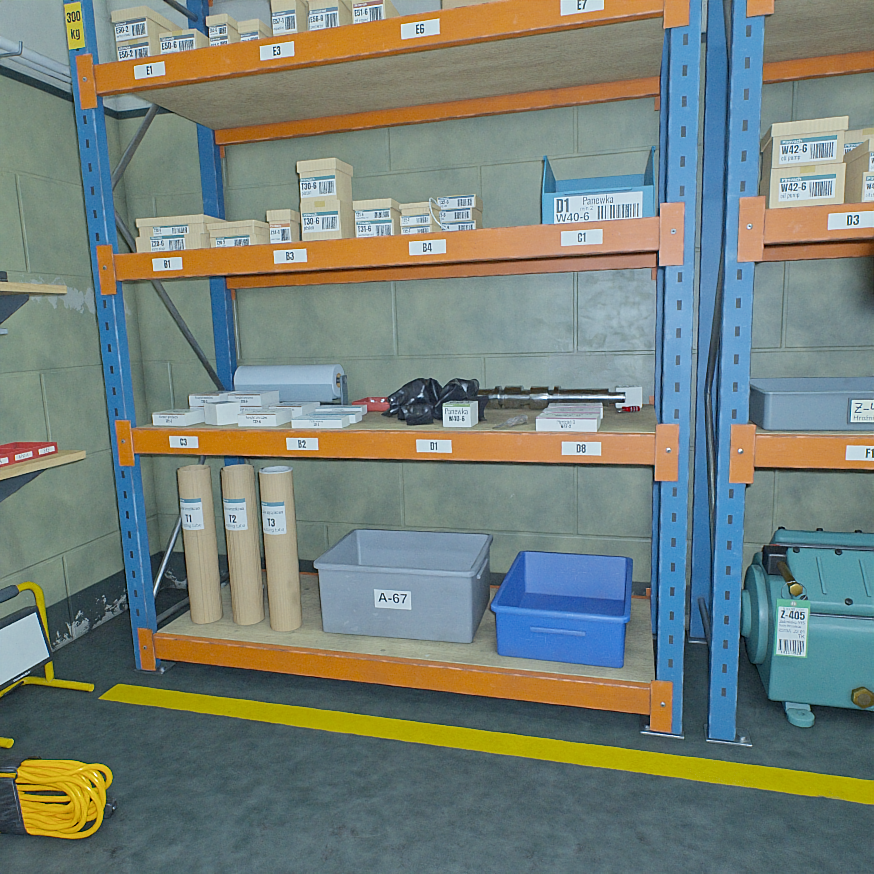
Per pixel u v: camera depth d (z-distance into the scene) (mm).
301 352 2055
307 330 2038
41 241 1825
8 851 1154
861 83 1576
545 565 1888
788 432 1292
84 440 1978
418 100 1759
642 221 1267
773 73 1579
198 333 2137
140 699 1620
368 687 1641
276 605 1717
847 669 1405
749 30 1171
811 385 1555
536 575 1899
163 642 1719
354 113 1850
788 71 1570
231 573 1761
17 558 1766
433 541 1899
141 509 1694
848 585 1400
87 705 1602
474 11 1285
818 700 1440
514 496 1953
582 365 1844
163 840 1168
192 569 1767
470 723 1480
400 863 1101
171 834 1181
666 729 1408
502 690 1495
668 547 1349
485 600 1806
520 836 1150
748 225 1216
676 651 1379
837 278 1652
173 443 1615
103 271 1585
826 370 1690
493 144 1812
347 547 1881
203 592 1776
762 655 1506
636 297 1780
